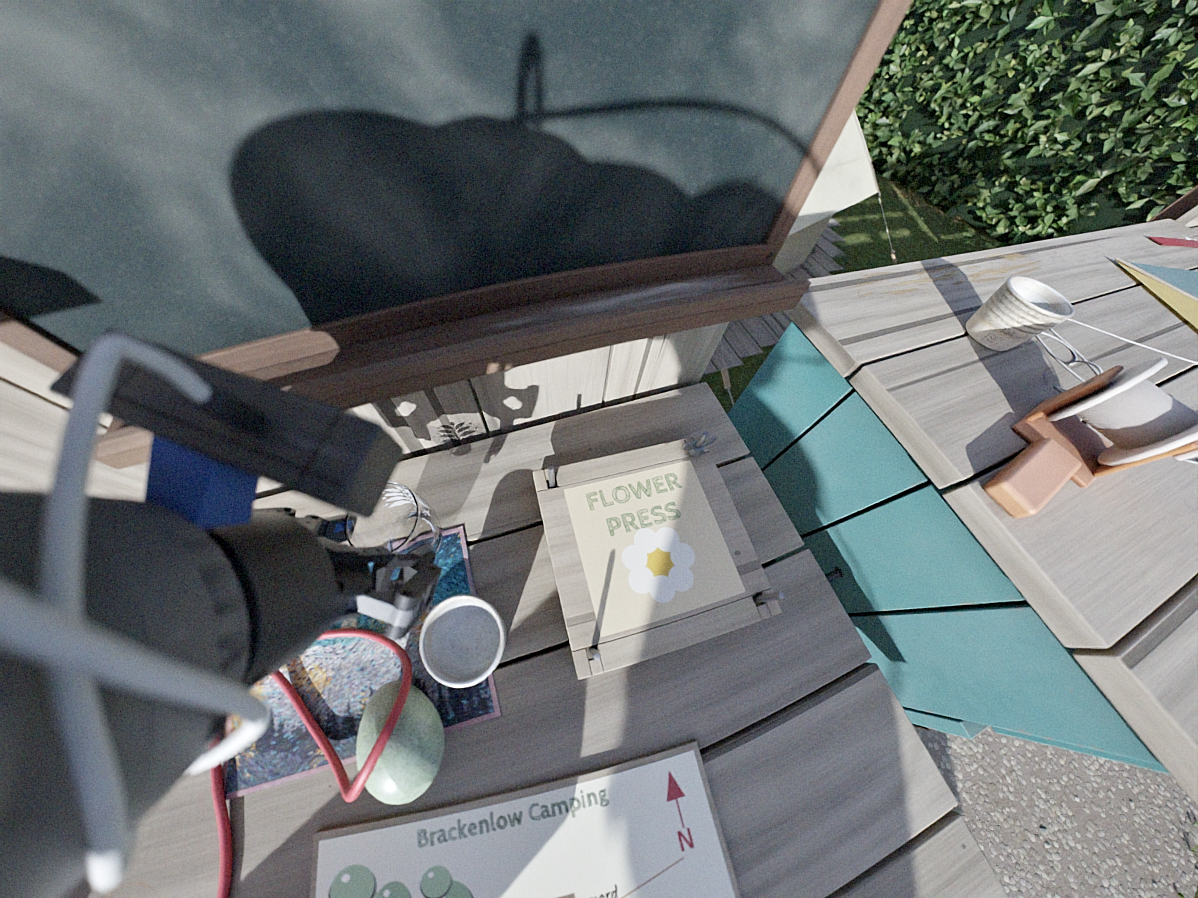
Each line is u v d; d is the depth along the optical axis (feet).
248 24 0.331
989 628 0.863
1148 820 2.273
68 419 0.179
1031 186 6.603
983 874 0.664
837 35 0.506
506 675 0.898
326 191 0.492
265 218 0.491
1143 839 2.216
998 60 6.385
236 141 0.407
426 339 0.742
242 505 0.376
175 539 0.285
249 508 0.388
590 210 0.662
